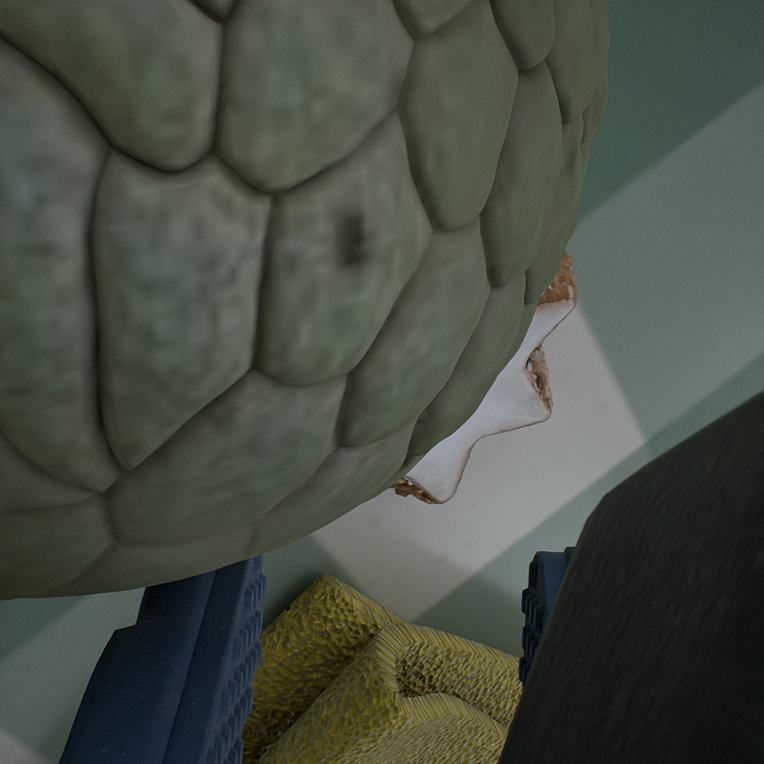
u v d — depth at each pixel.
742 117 0.225
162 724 0.117
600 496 0.265
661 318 0.244
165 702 0.119
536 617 0.139
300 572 0.239
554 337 0.234
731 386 0.264
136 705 0.119
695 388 0.259
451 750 0.249
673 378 0.255
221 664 0.126
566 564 0.145
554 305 0.216
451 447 0.223
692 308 0.246
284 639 0.236
